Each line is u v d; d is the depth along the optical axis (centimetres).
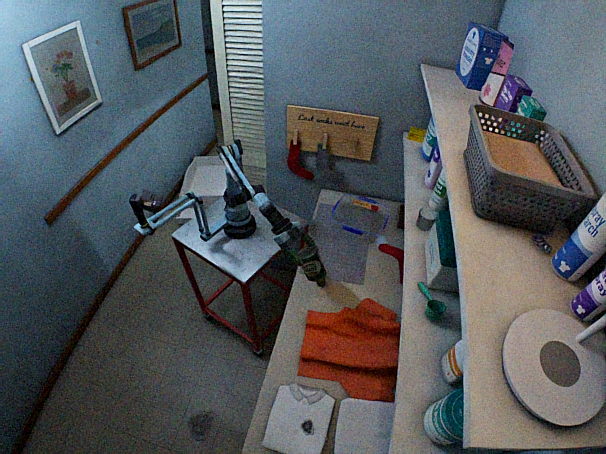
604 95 47.6
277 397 110.3
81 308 210.0
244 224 153.8
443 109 92.2
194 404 187.1
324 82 142.5
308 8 117.5
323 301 140.3
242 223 152.6
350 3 112.7
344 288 145.2
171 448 166.9
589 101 52.8
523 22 82.4
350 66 134.0
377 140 160.2
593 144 51.8
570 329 40.9
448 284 87.8
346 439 96.0
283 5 118.1
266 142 175.1
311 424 102.4
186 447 168.4
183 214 297.4
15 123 129.8
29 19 113.2
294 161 177.3
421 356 76.5
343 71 136.5
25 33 115.0
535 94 76.9
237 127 190.3
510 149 61.4
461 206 61.0
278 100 154.2
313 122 158.4
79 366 195.4
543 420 33.4
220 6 134.7
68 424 167.2
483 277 49.4
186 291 244.2
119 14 174.2
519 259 52.2
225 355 211.5
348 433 97.6
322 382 116.0
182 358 207.7
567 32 58.5
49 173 162.0
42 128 148.4
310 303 139.4
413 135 144.3
